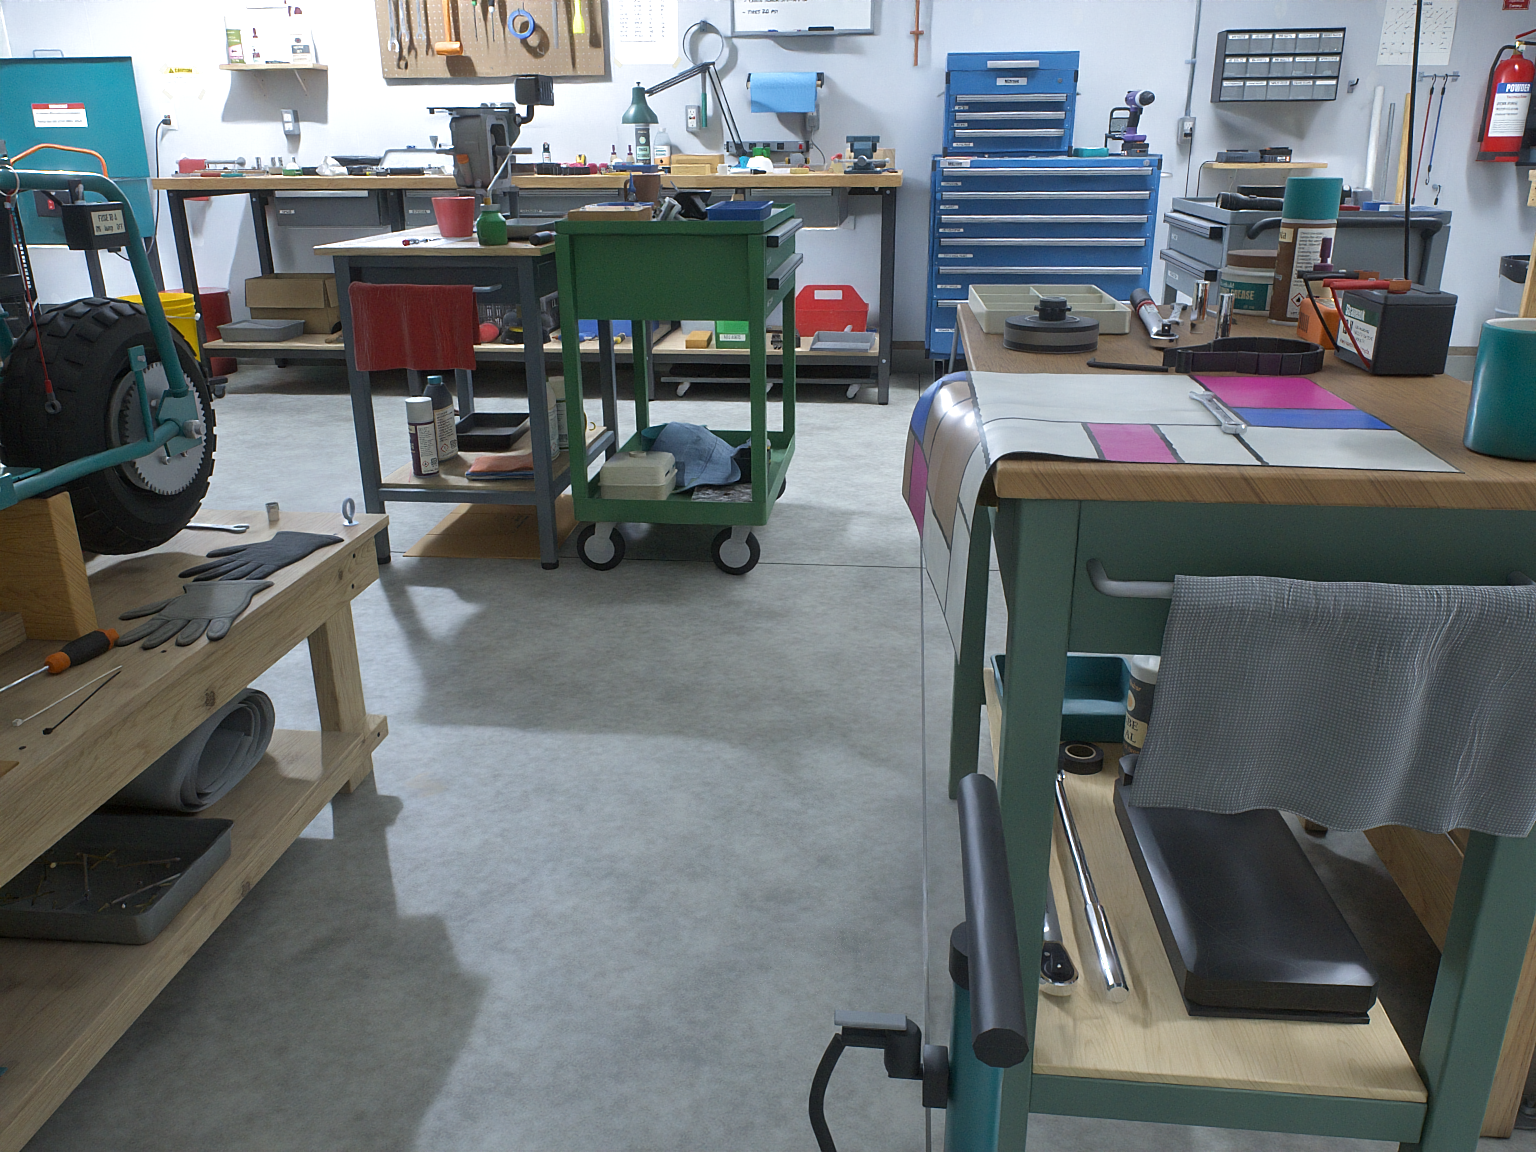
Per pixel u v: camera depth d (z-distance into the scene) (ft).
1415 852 4.846
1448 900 4.546
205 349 16.991
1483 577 2.965
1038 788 3.274
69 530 4.807
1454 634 2.826
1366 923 5.470
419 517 11.499
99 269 17.425
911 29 16.728
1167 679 2.924
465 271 9.405
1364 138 16.558
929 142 17.207
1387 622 2.809
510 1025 4.883
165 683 4.599
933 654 8.356
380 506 10.077
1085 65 16.637
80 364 5.135
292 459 13.644
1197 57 16.447
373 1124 4.396
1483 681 2.843
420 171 15.901
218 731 6.132
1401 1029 4.821
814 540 10.747
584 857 6.023
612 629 8.828
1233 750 2.959
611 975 5.170
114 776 4.417
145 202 18.394
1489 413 2.948
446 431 10.662
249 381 18.135
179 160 18.263
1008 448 3.027
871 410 15.861
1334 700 2.892
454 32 17.343
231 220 18.746
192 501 5.901
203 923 5.019
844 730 7.293
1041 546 3.038
